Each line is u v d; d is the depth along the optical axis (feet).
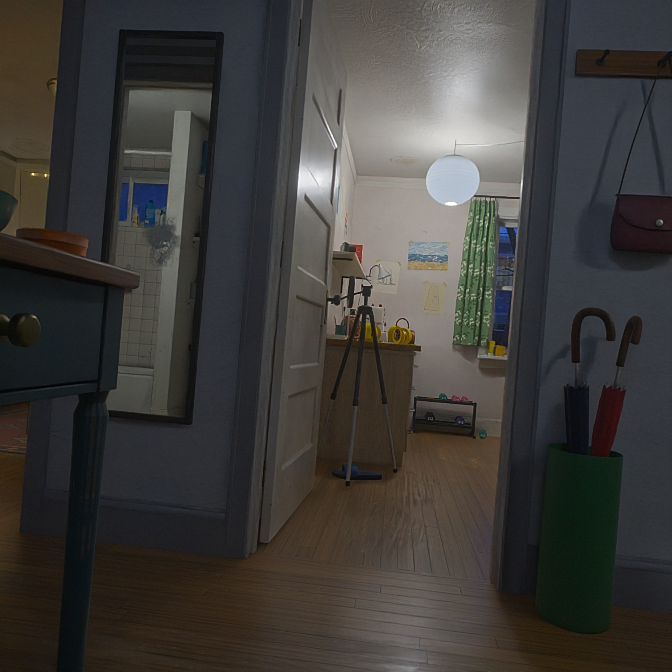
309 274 7.420
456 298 16.419
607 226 5.662
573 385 5.680
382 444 11.267
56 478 6.241
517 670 4.286
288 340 6.541
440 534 7.302
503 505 5.740
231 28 6.089
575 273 5.690
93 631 4.346
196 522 6.019
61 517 6.178
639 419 5.611
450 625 4.903
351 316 14.215
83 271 1.905
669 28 5.621
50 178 6.243
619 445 5.628
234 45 6.084
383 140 13.918
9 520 6.548
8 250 1.535
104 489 6.182
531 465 5.657
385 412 10.449
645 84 5.639
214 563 5.807
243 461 5.983
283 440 6.693
